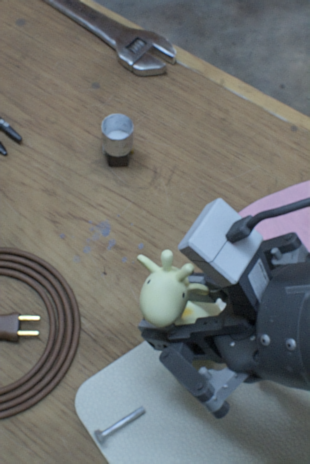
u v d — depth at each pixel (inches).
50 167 25.68
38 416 21.24
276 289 15.10
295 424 21.25
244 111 27.33
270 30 77.85
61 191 25.20
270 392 21.71
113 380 21.69
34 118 26.75
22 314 22.83
